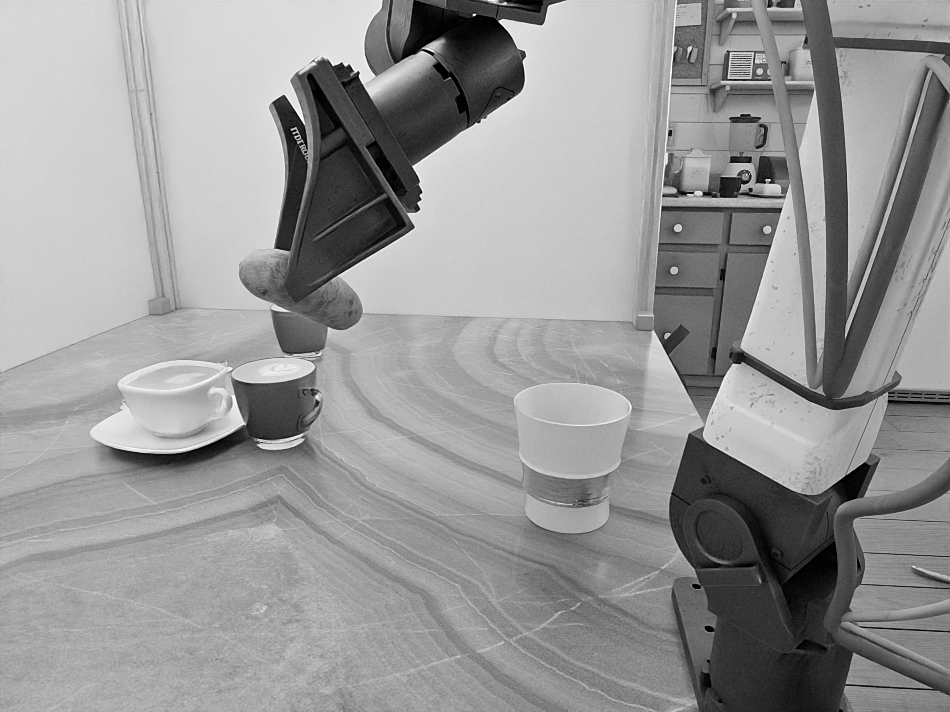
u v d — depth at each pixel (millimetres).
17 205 868
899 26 202
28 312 896
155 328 1078
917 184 197
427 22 421
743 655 293
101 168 1031
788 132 205
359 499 537
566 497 475
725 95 3067
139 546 469
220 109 1104
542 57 1013
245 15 1052
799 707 285
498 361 902
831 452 250
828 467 252
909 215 201
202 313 1182
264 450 626
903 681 1337
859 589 1636
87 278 1012
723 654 307
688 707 330
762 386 267
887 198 204
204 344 984
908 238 219
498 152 1065
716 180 3319
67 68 945
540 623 392
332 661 362
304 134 413
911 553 1784
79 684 342
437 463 601
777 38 3106
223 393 627
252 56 1071
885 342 240
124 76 1074
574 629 387
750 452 270
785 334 258
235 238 1171
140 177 1129
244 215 1155
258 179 1132
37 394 773
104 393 777
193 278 1205
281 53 1063
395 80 376
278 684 345
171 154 1139
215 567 445
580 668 357
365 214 365
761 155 3275
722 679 309
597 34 993
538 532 489
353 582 431
